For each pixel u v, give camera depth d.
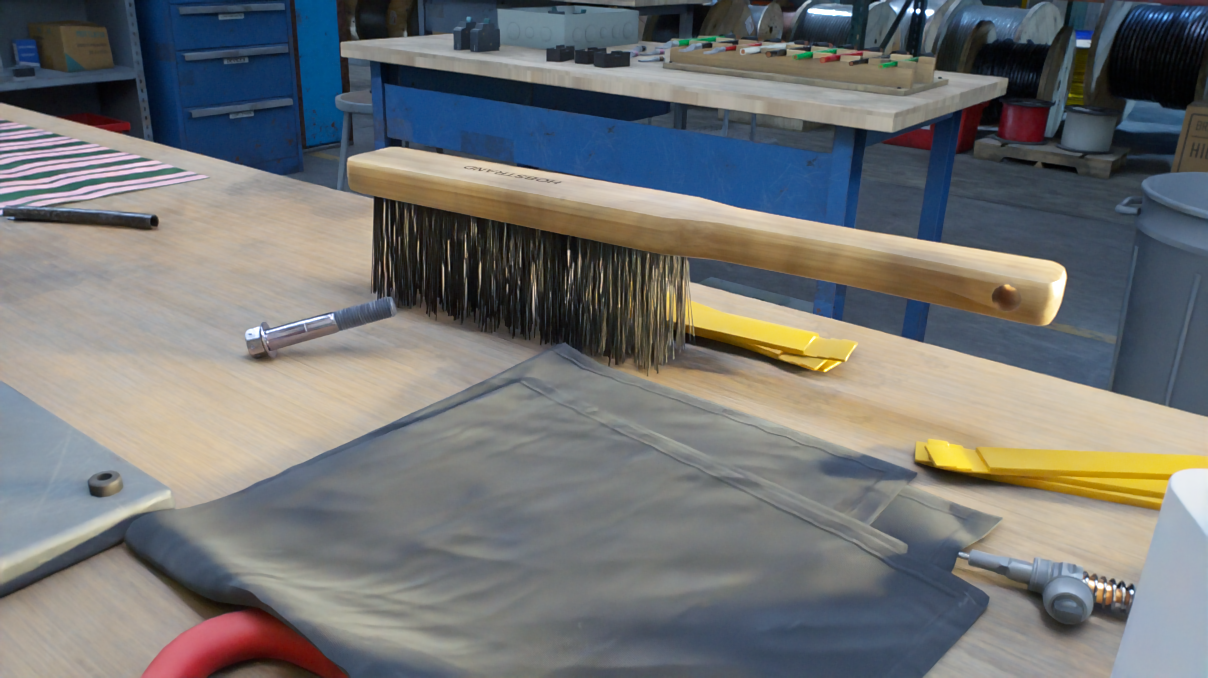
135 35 3.908
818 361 0.424
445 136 2.408
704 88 1.875
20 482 0.304
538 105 2.264
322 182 4.483
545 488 0.324
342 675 0.234
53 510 0.290
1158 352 1.737
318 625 0.229
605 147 2.113
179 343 0.440
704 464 0.343
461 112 2.350
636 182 2.088
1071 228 4.102
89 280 0.516
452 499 0.316
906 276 0.350
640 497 0.321
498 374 0.406
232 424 0.369
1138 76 5.993
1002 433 0.380
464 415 0.372
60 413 0.373
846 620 0.267
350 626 0.235
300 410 0.382
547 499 0.318
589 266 0.423
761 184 1.903
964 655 0.259
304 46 4.908
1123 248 3.842
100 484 0.296
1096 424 0.390
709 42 2.092
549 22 2.425
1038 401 0.409
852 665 0.251
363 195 4.278
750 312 0.499
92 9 4.079
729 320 0.453
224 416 0.375
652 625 0.261
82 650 0.251
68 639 0.255
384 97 2.550
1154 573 0.178
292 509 0.308
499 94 2.298
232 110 4.260
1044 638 0.266
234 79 4.262
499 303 0.464
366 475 0.329
